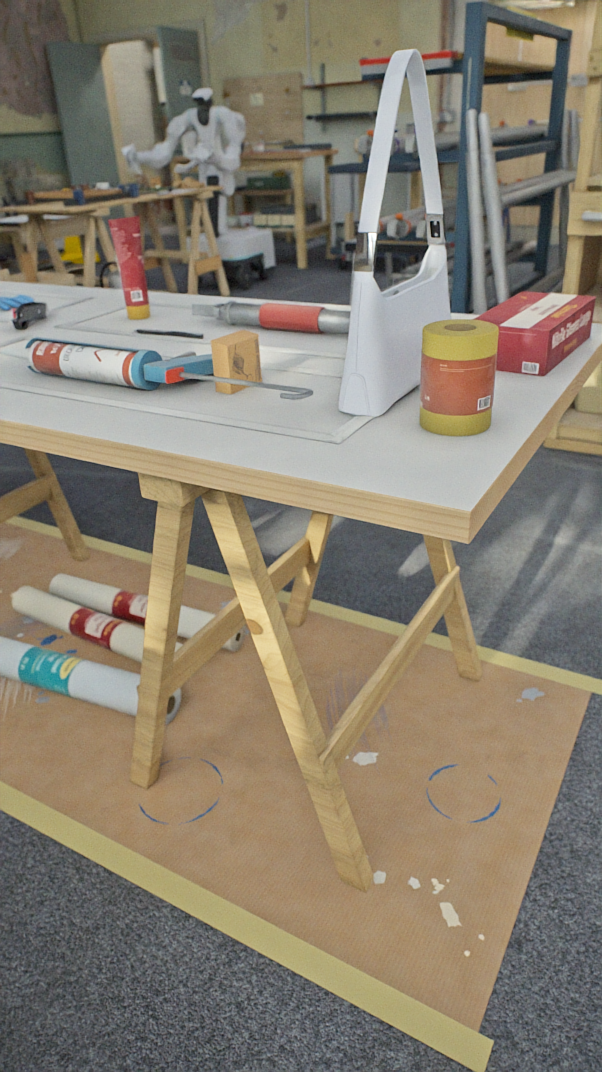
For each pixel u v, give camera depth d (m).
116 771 1.428
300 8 7.149
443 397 0.828
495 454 0.797
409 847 1.247
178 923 1.148
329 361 1.141
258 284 5.851
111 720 1.553
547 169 3.714
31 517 2.413
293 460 0.809
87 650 1.770
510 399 0.949
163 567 1.068
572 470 2.532
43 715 1.577
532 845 1.239
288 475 0.774
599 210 2.259
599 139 6.387
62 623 1.798
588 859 1.212
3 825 1.329
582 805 1.307
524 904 1.148
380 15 6.828
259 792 1.366
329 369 1.104
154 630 1.147
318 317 1.269
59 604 1.824
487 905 1.149
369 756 1.430
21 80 7.932
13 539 2.283
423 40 6.743
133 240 1.414
